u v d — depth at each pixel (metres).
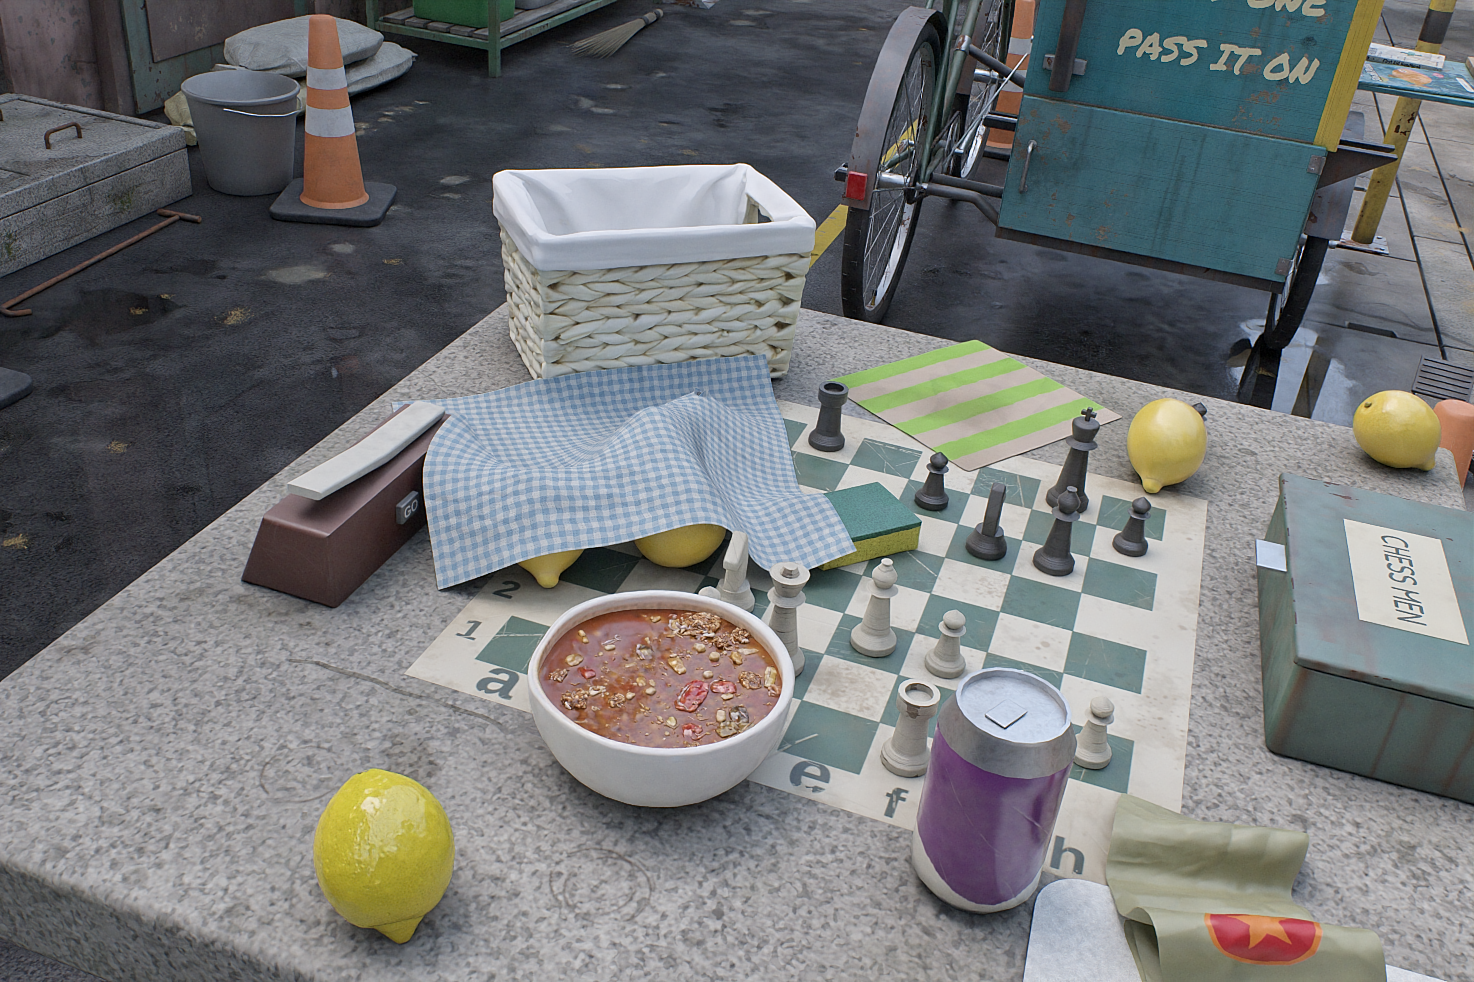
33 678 0.758
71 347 2.634
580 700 0.702
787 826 0.711
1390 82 2.946
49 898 0.651
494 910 0.647
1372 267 3.682
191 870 0.652
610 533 0.848
